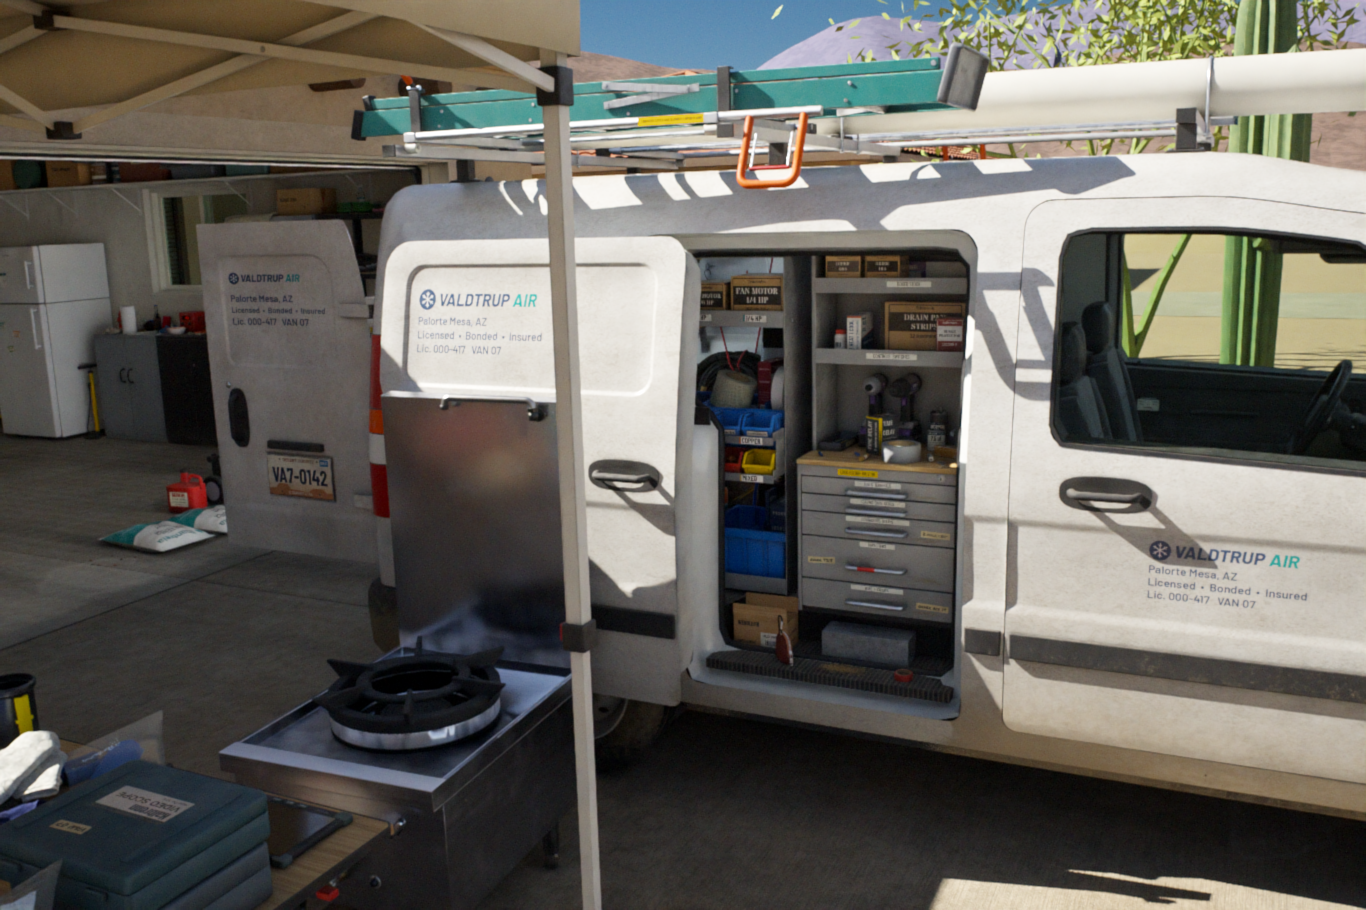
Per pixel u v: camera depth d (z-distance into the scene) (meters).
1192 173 2.864
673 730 4.124
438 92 7.119
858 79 3.076
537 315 3.399
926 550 3.390
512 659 3.355
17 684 2.426
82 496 7.980
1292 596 2.777
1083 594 2.988
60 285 9.989
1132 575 2.927
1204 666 2.880
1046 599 3.031
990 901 3.049
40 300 9.829
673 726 4.157
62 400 10.076
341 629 5.235
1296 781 2.871
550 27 1.816
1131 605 2.942
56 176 10.011
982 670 3.146
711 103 3.237
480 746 2.882
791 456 3.671
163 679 4.703
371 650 4.970
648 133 3.864
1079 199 2.991
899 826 3.437
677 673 3.334
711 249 3.515
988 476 3.046
